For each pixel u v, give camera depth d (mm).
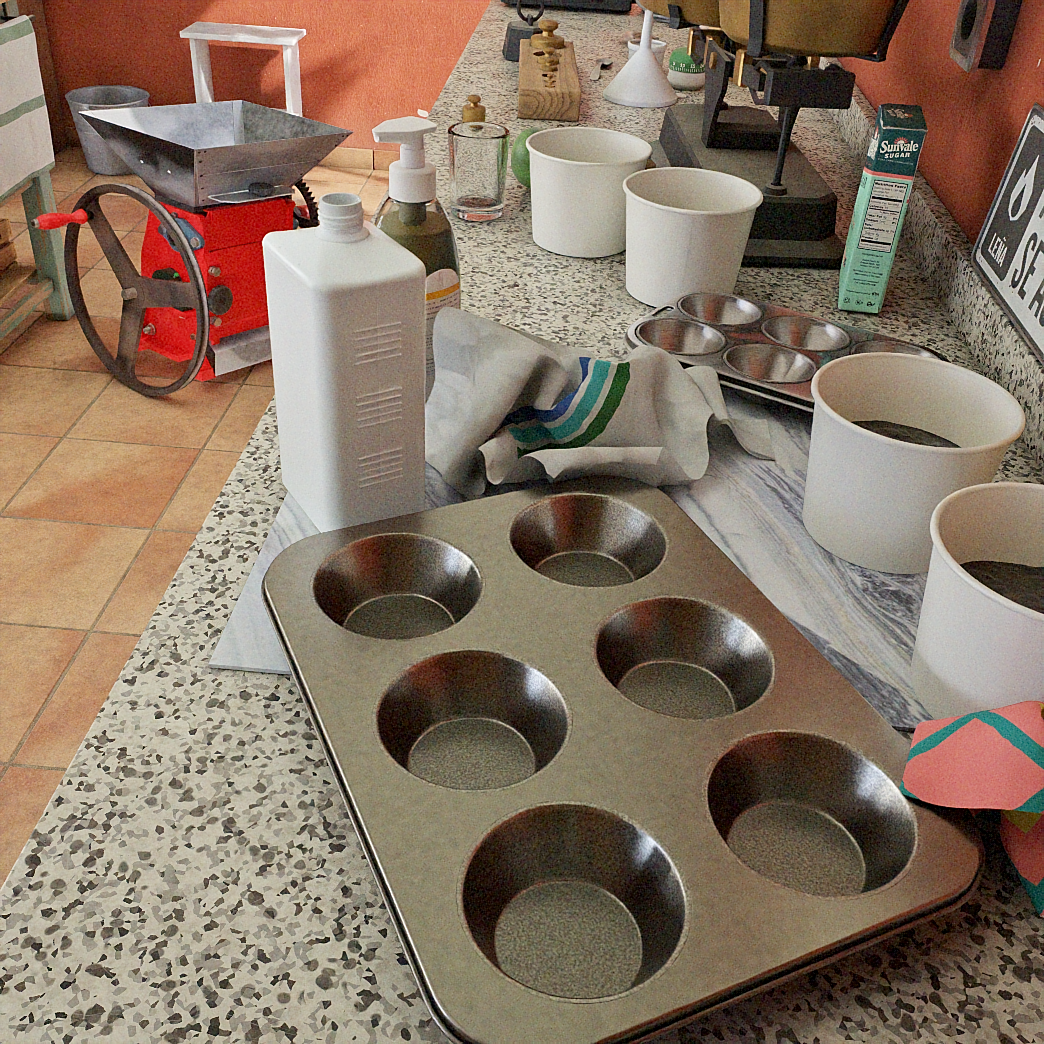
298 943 480
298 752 571
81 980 461
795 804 553
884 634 667
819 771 547
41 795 1704
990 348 965
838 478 701
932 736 540
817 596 695
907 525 692
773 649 594
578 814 503
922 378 759
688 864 478
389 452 694
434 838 483
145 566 2186
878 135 1007
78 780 548
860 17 988
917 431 771
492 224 1229
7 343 2948
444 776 558
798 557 729
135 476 2450
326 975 468
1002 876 528
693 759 528
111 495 2384
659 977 434
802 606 686
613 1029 416
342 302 623
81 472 2452
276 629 597
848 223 1289
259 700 600
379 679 562
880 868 511
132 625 2039
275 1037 445
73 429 2602
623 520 703
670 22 1299
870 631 669
